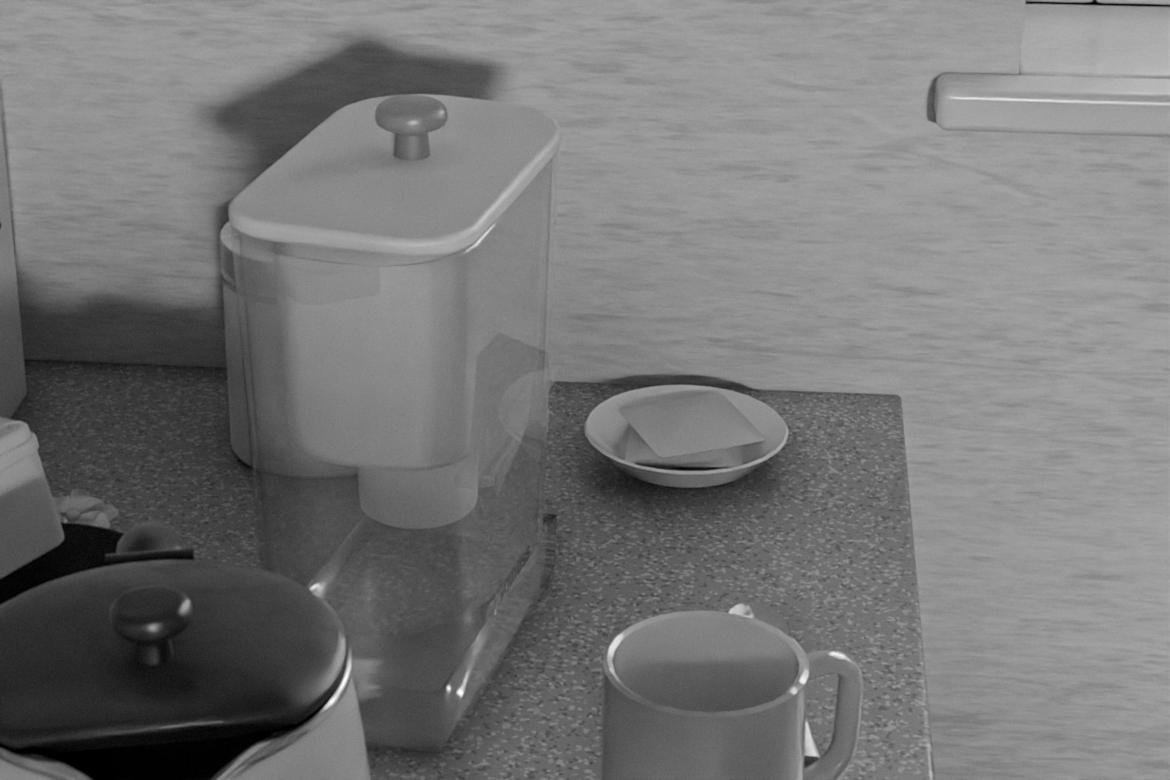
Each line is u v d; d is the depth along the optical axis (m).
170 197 1.472
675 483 1.371
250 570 0.844
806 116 1.427
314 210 1.071
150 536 0.889
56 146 1.464
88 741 0.762
